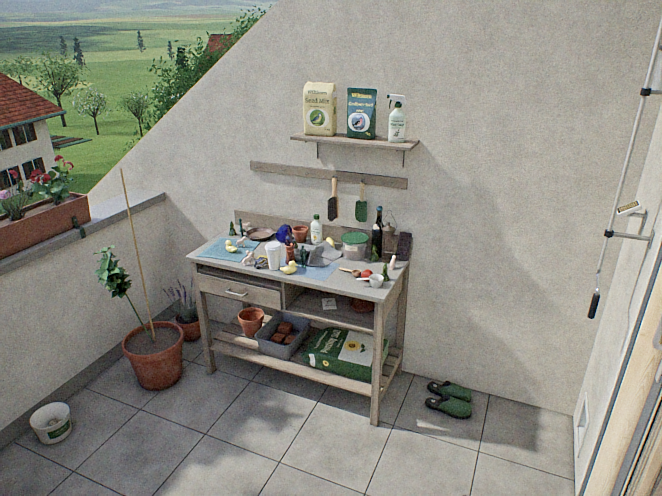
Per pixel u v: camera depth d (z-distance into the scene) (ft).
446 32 7.451
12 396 8.566
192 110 9.982
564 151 7.447
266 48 8.767
